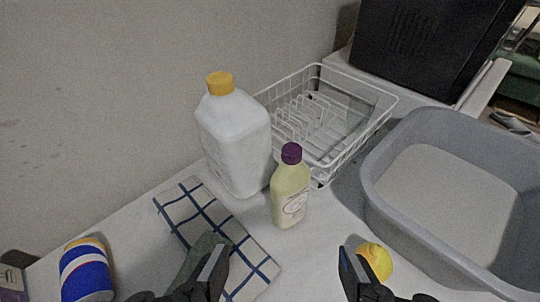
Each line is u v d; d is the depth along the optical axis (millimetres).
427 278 431
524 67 1684
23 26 314
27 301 397
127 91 452
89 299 359
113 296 397
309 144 664
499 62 800
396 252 462
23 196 419
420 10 546
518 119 1872
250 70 655
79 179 475
